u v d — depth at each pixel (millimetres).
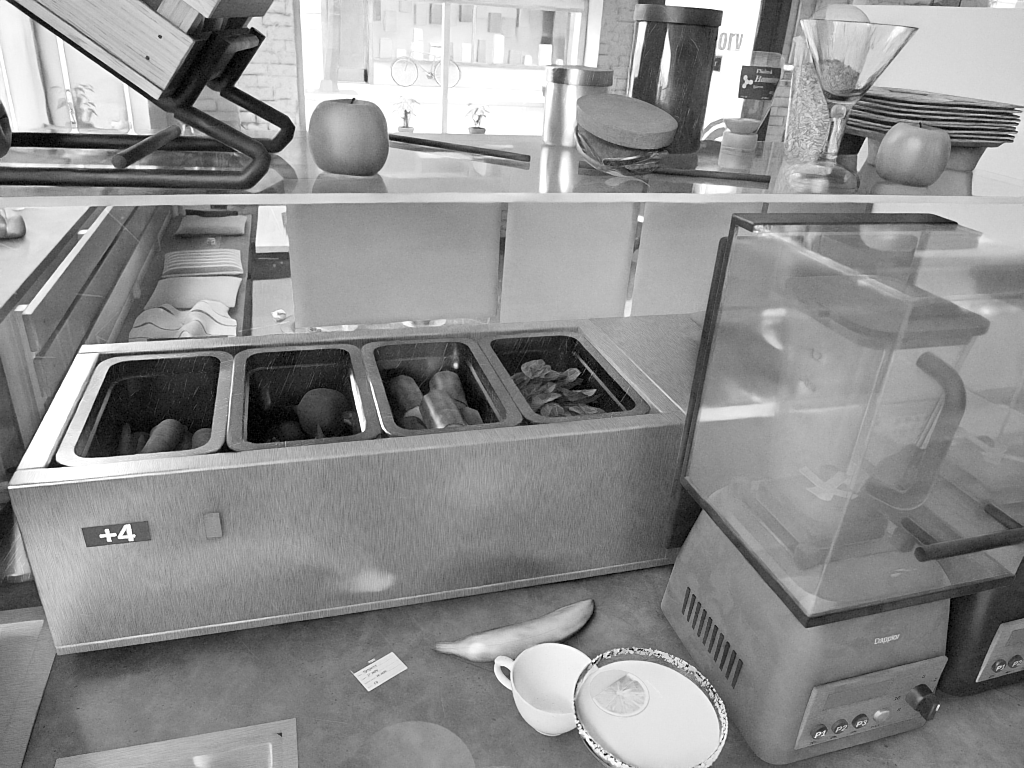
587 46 5413
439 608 890
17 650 798
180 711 735
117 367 919
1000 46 1755
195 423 980
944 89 1919
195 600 777
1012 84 1735
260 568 782
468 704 767
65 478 682
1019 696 813
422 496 799
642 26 890
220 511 738
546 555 888
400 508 798
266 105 754
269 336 1003
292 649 818
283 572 792
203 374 958
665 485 892
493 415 915
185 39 523
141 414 954
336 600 830
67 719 716
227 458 730
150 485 704
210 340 980
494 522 843
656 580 959
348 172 683
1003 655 773
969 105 919
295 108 4864
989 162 1814
